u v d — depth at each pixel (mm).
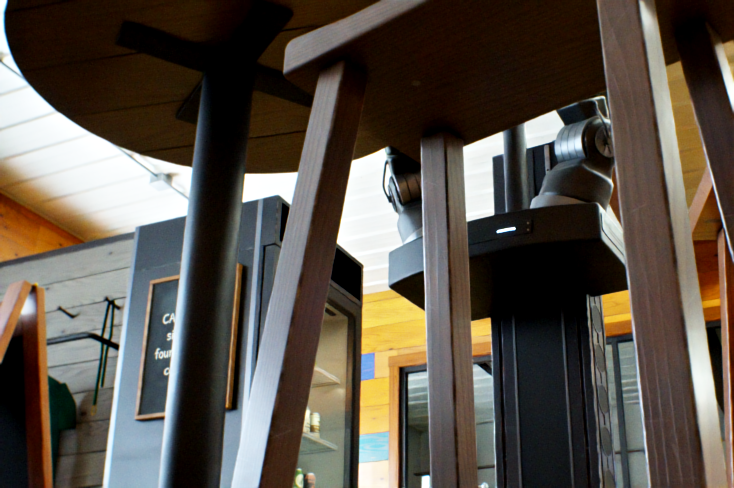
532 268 1882
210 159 1337
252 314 3669
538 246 1792
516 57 951
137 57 1415
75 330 4330
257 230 3821
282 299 830
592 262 1864
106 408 4089
